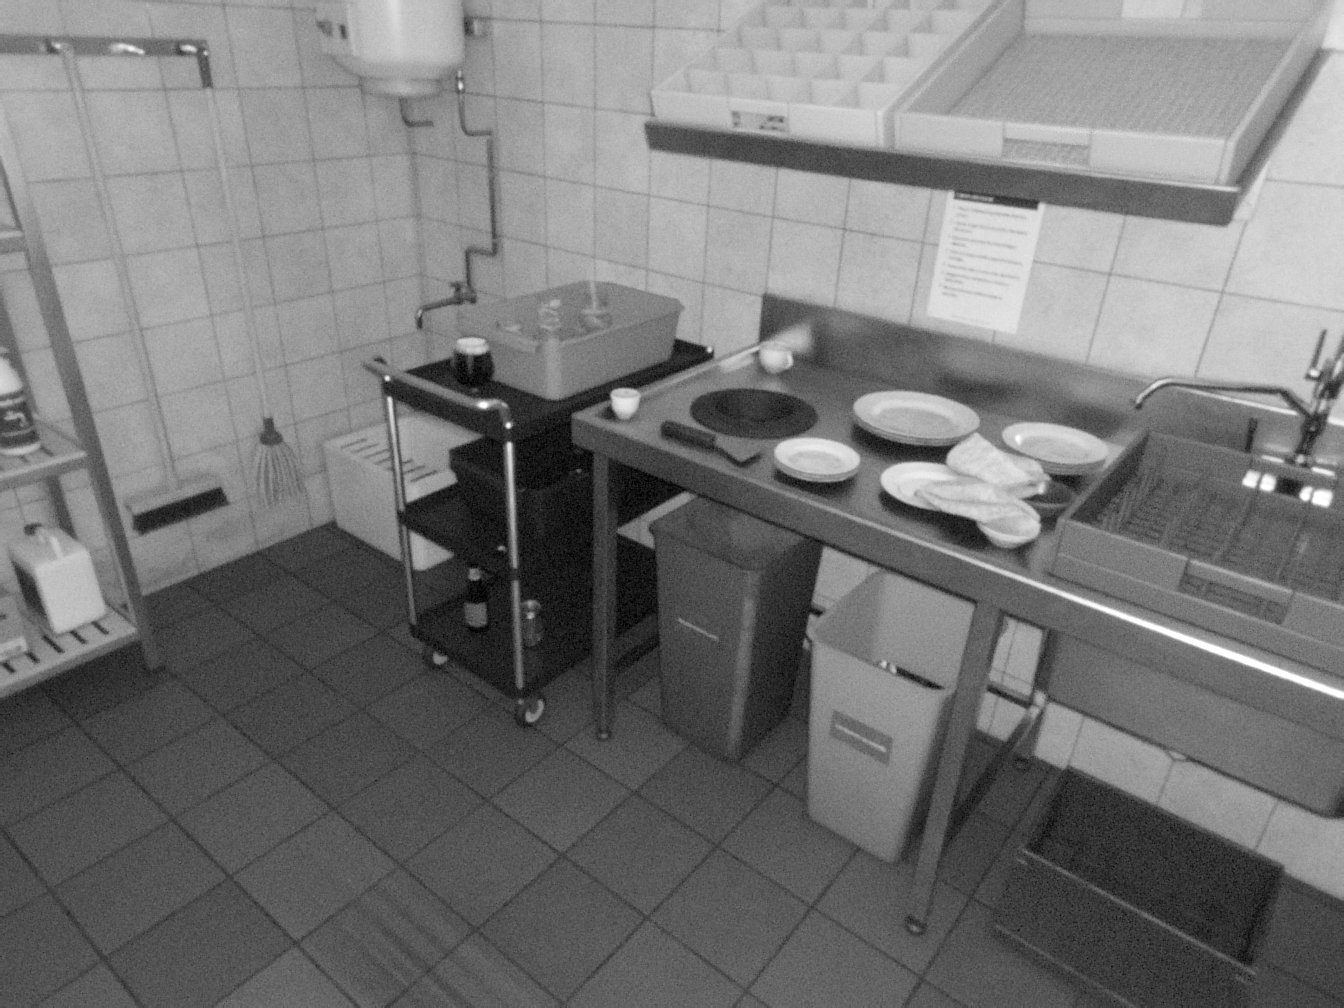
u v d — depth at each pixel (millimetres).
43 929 1852
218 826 2089
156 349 2672
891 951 1868
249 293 2766
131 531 2785
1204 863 1866
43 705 2426
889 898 1980
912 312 2177
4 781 2191
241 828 2086
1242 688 1282
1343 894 2026
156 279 2611
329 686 2528
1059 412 2021
